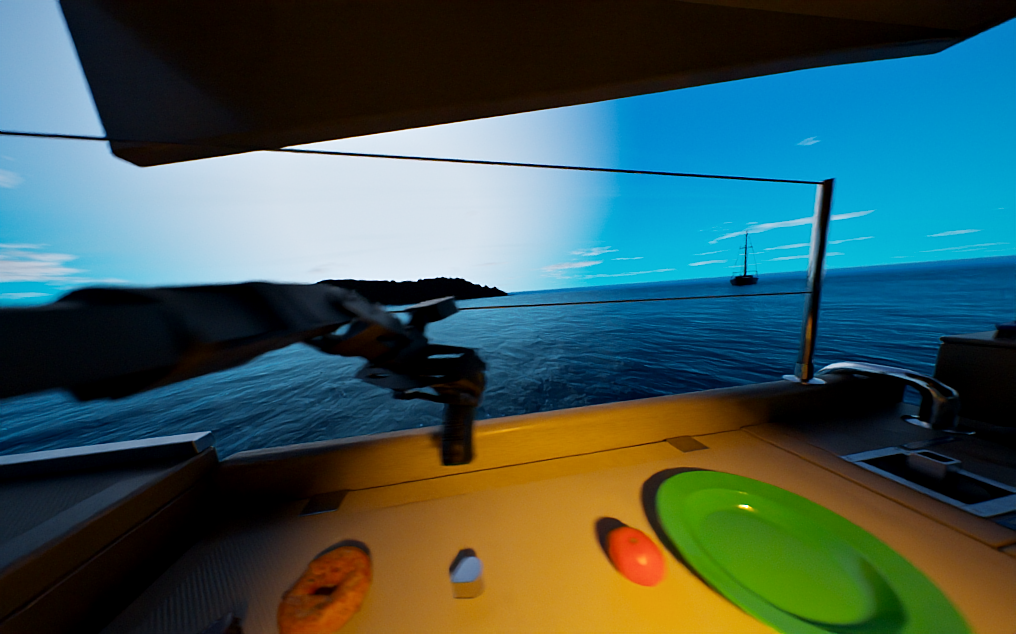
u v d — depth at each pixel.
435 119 0.440
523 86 0.430
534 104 0.457
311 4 0.371
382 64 0.396
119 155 0.372
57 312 0.061
